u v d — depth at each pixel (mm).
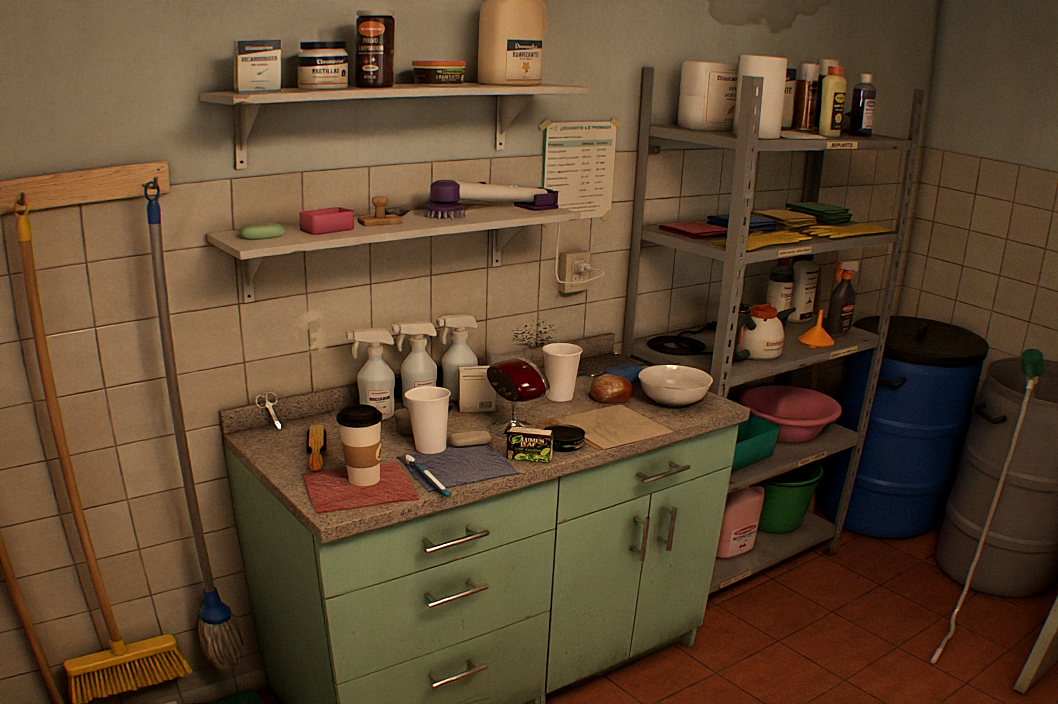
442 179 2034
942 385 2856
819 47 2593
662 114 2338
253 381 1949
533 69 1892
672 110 2352
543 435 1842
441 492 1711
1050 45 2600
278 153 1789
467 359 2116
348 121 1850
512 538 1907
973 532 2748
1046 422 2491
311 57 1612
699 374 2231
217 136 1699
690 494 2211
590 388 2269
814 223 2563
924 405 2889
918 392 2876
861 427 2815
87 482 1796
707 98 2184
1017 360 2853
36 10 1390
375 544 1698
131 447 1831
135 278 1707
